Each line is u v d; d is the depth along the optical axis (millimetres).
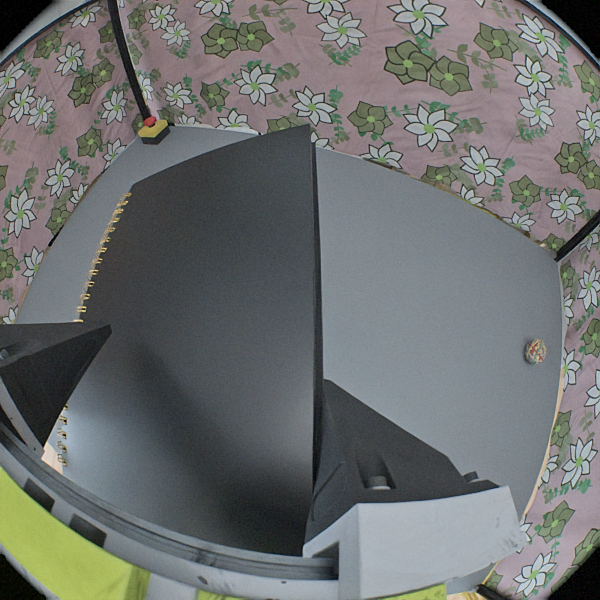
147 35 383
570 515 166
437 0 185
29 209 440
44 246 544
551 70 166
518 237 570
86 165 584
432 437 407
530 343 434
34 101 264
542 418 399
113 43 367
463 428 410
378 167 630
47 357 60
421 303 497
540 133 323
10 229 390
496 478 363
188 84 568
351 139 599
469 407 423
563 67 129
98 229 564
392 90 440
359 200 585
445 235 557
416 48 321
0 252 371
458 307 495
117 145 657
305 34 371
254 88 544
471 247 549
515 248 555
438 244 548
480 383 439
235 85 553
